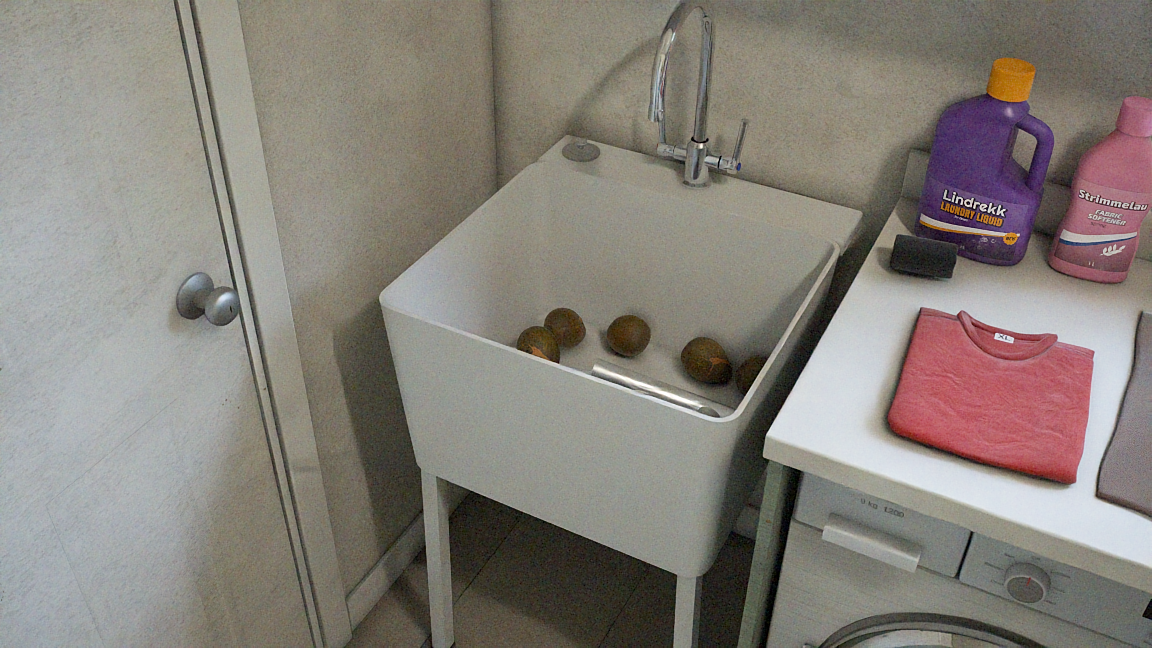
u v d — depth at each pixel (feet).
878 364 4.563
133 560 4.906
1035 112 5.195
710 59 5.610
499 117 6.787
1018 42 5.058
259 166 4.864
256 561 5.822
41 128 3.798
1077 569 4.069
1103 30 4.848
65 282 4.099
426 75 5.970
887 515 4.379
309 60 5.056
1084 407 4.286
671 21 5.057
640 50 6.055
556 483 5.291
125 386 4.566
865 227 5.978
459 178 6.625
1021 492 3.974
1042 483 4.012
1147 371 4.517
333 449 6.244
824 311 6.407
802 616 4.969
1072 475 3.974
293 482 5.859
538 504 5.470
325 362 5.913
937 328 4.694
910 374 4.425
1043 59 5.045
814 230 5.704
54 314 4.102
